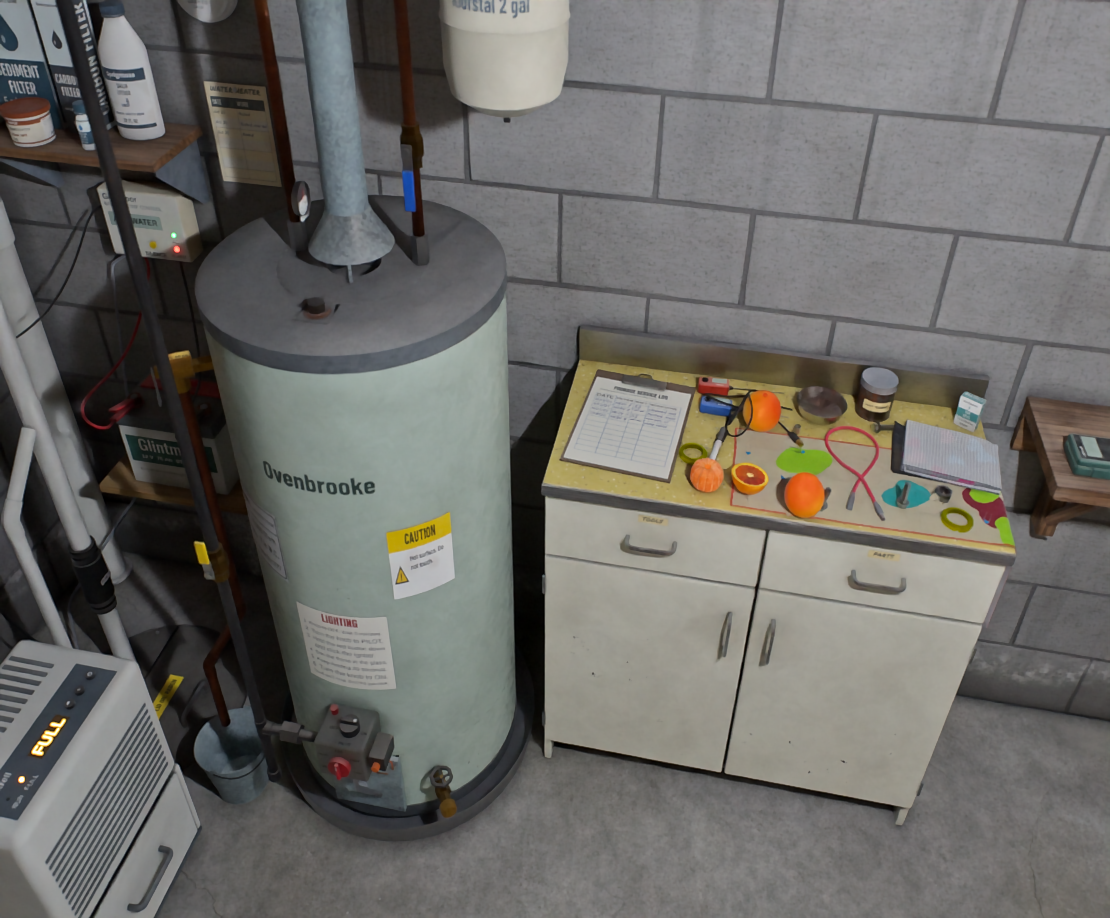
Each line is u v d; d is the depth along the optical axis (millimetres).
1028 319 1891
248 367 1527
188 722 2419
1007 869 2159
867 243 1867
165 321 2327
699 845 2189
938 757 2380
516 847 2177
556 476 1819
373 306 1571
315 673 1953
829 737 2077
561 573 1951
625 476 1823
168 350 2378
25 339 2303
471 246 1740
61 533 2690
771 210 1868
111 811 1778
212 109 1972
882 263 1885
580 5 1719
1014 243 1811
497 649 2091
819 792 2299
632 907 2076
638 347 2080
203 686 2469
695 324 2045
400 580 1767
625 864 2151
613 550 1886
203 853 2152
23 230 2254
